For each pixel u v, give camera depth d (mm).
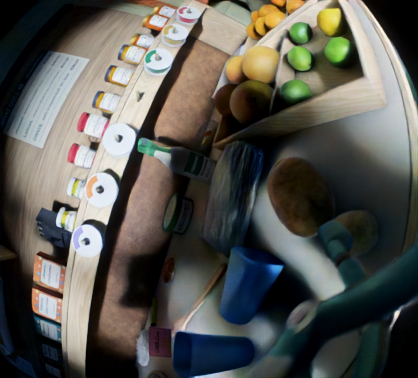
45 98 578
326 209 171
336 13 166
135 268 739
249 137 391
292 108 246
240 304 228
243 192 342
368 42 149
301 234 192
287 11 318
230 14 861
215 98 457
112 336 701
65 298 460
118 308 714
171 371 400
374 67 140
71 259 472
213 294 374
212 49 818
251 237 331
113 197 466
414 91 393
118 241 716
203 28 710
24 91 533
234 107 349
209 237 361
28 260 577
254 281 222
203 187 629
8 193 543
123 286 723
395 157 134
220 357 192
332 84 229
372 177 159
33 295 447
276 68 340
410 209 110
